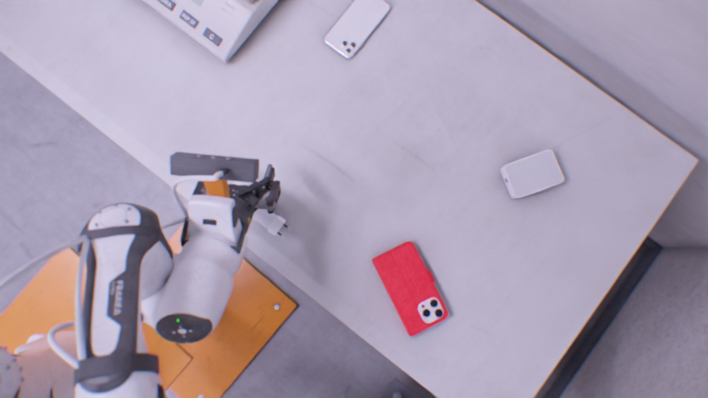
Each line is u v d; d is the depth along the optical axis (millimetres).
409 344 998
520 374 990
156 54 1072
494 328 1001
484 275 1013
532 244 1020
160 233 688
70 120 1929
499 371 991
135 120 1055
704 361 1262
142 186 1896
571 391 1690
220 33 1030
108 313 591
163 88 1063
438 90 1059
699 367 1263
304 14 1081
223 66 1068
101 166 1907
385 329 1002
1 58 1960
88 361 548
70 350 941
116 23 1081
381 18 1070
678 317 1462
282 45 1073
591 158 1040
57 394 867
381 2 1074
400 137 1048
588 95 1056
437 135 1048
